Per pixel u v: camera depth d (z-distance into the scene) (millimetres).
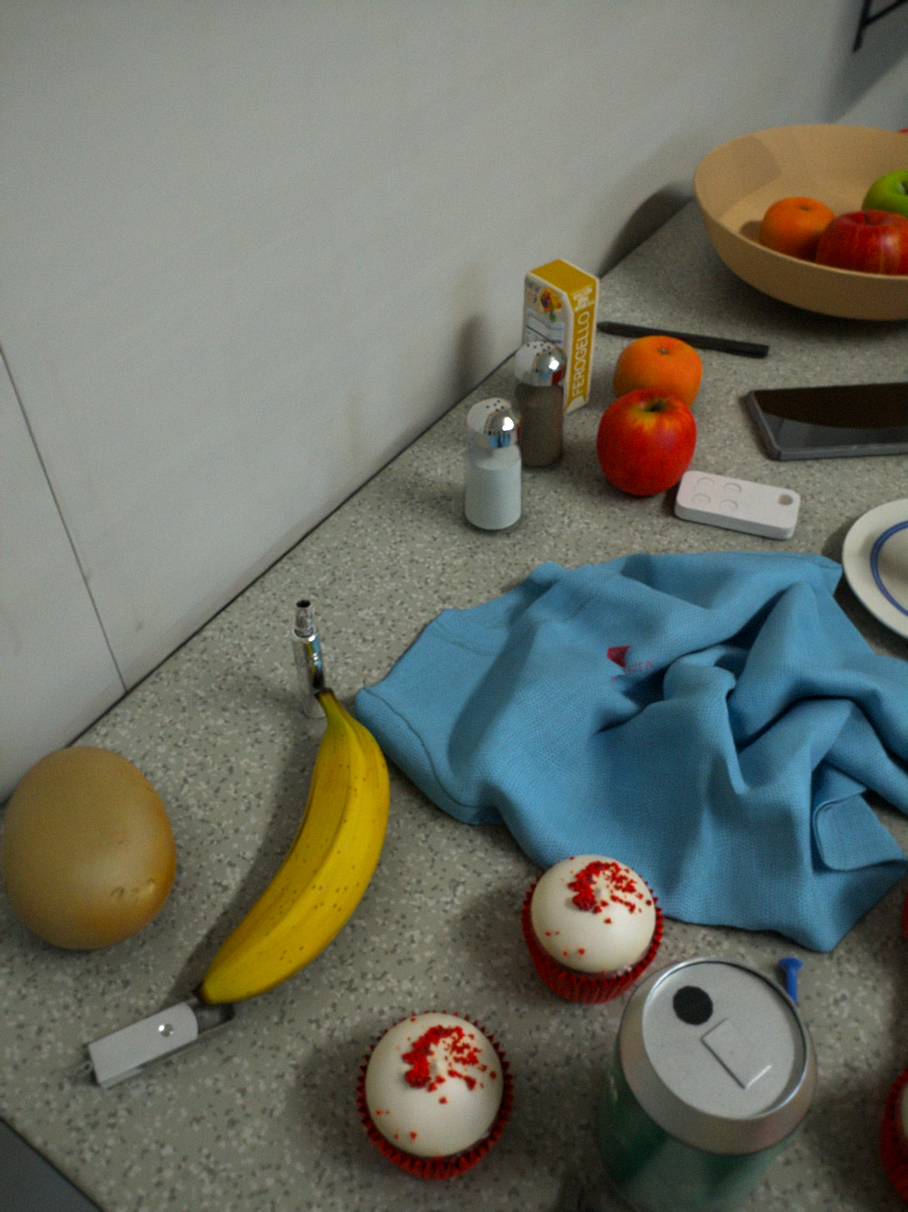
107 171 457
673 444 663
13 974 481
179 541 602
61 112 426
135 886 458
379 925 496
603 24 759
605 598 590
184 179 495
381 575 656
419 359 739
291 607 638
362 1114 410
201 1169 423
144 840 468
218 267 538
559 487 711
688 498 684
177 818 537
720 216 905
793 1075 338
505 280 795
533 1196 415
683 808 507
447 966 481
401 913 500
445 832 530
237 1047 457
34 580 521
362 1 544
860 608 631
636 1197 393
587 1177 419
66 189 444
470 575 655
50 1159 428
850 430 735
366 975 479
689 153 991
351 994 473
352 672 602
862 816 520
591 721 543
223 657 611
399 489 712
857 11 1241
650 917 449
